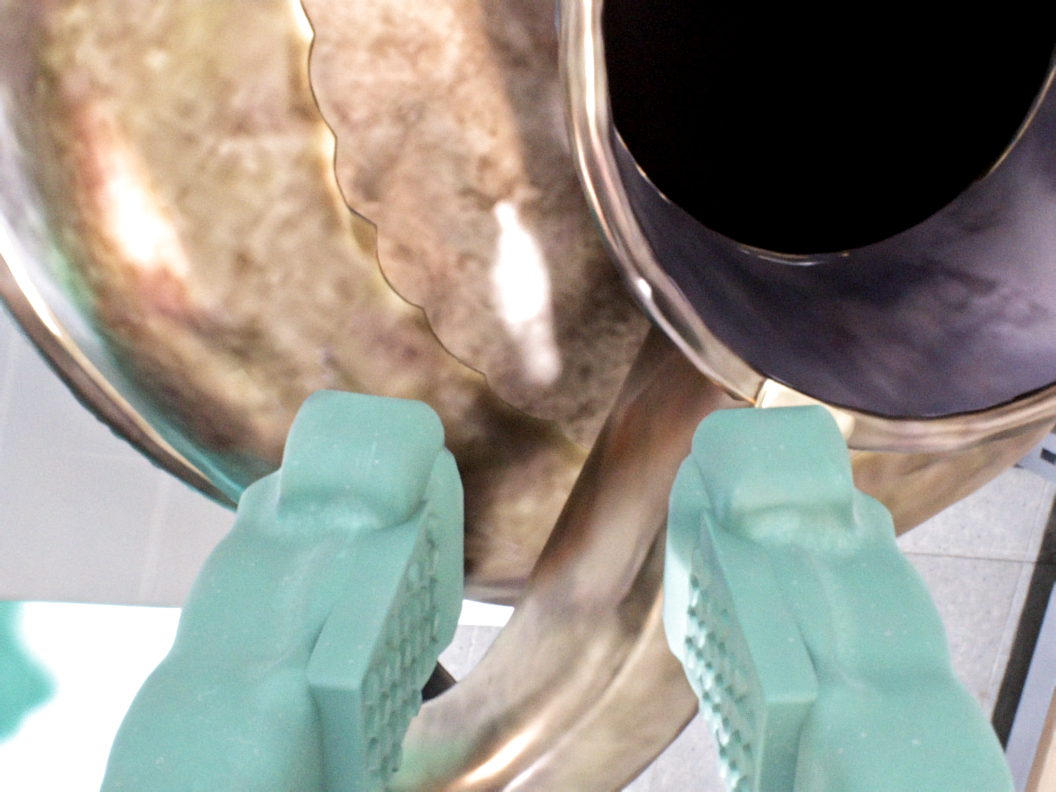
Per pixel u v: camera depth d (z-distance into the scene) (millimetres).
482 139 276
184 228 280
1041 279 294
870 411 270
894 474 331
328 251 280
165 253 283
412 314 286
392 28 269
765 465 213
